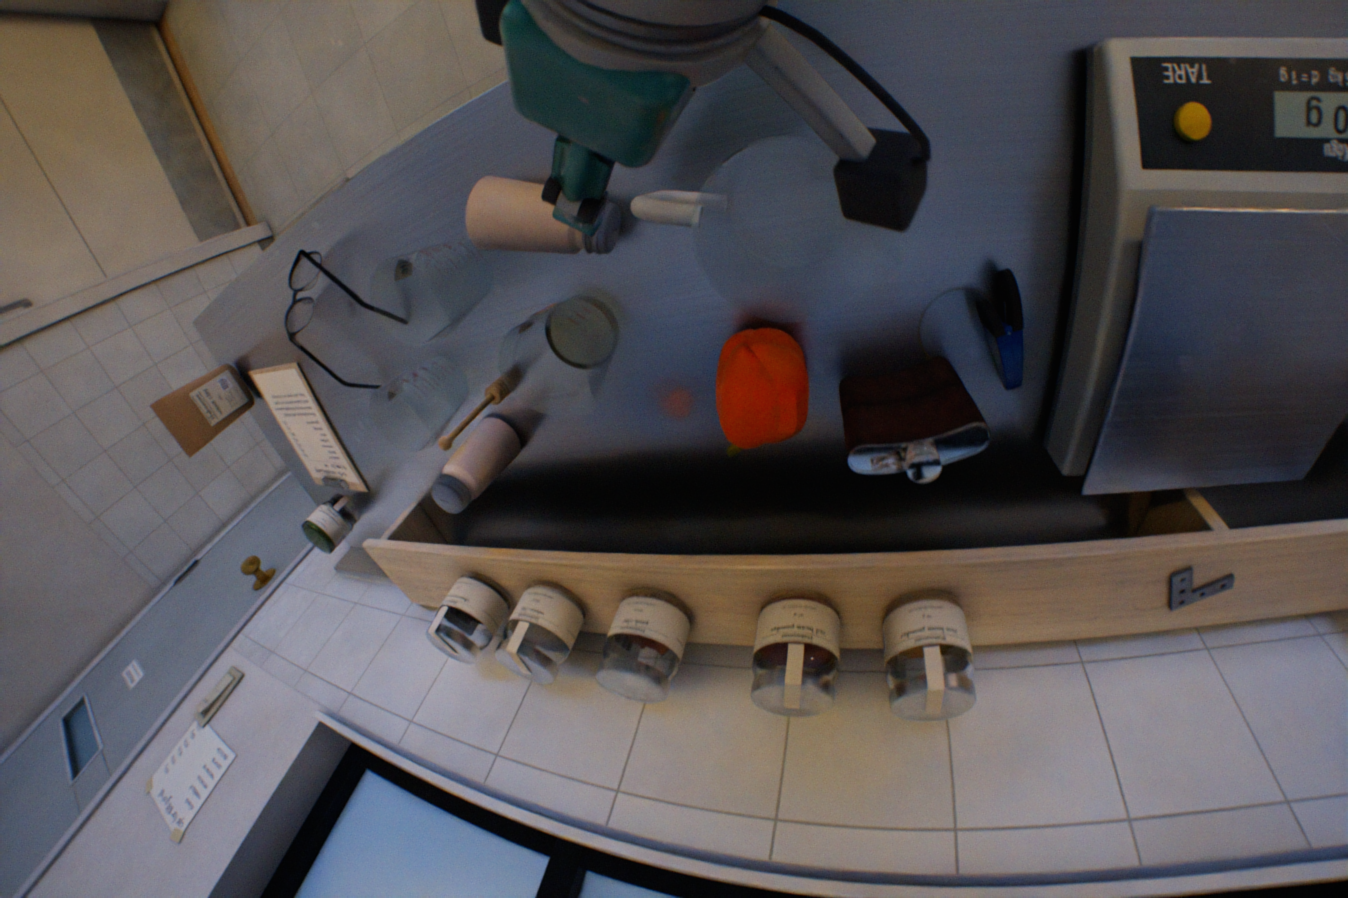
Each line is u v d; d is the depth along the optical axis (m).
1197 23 0.118
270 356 0.499
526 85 0.096
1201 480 0.218
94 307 0.774
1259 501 0.270
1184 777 0.207
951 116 0.205
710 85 0.231
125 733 0.492
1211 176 0.137
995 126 0.200
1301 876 0.118
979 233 0.244
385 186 0.317
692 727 0.399
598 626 0.487
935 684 0.264
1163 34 0.130
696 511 0.474
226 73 0.911
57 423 0.701
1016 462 0.340
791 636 0.325
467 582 0.470
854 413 0.293
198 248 1.055
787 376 0.284
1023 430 0.320
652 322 0.352
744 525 0.470
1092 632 0.312
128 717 0.526
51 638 0.645
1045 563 0.279
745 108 0.237
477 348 0.409
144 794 0.391
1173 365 0.185
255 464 1.324
